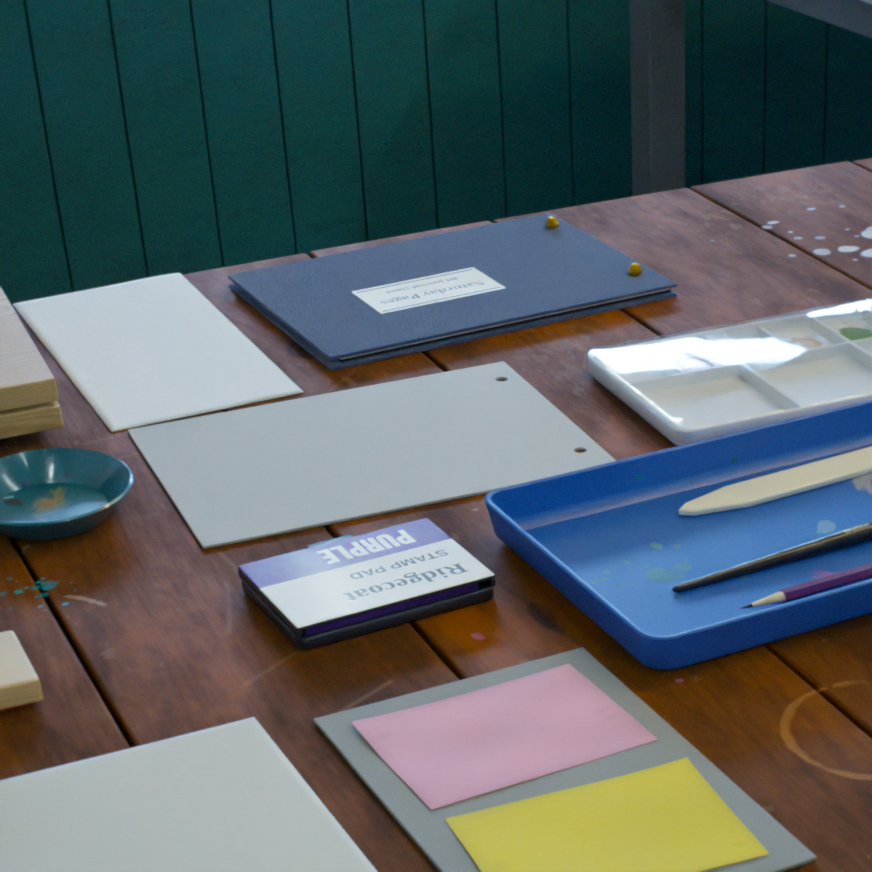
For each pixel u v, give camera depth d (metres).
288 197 2.605
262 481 1.099
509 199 2.733
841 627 0.944
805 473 1.069
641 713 0.883
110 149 2.474
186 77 2.460
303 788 0.847
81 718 0.901
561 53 2.639
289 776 0.855
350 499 1.076
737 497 1.048
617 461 1.051
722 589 0.974
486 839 0.805
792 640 0.936
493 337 1.267
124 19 2.388
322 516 1.060
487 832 0.809
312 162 2.590
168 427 1.164
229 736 0.884
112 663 0.942
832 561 0.993
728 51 2.734
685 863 0.784
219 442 1.144
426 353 1.253
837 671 0.911
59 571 1.023
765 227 1.425
